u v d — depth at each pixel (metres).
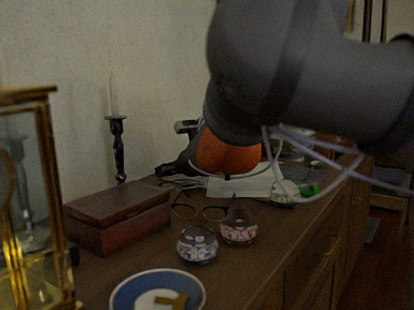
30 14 0.724
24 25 0.716
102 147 0.928
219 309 0.496
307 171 1.064
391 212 2.888
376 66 0.336
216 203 0.853
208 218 0.774
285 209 0.812
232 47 0.347
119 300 0.499
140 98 1.022
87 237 0.645
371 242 2.437
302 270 0.768
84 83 0.858
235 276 0.570
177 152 1.202
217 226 0.737
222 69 0.365
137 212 0.663
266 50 0.338
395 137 0.359
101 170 0.935
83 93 0.859
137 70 0.999
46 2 0.749
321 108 0.352
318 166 1.086
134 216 0.670
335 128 0.375
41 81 0.765
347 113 0.353
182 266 0.600
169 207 0.739
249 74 0.348
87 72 0.861
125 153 0.999
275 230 0.716
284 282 0.677
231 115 0.531
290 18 0.339
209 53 0.378
